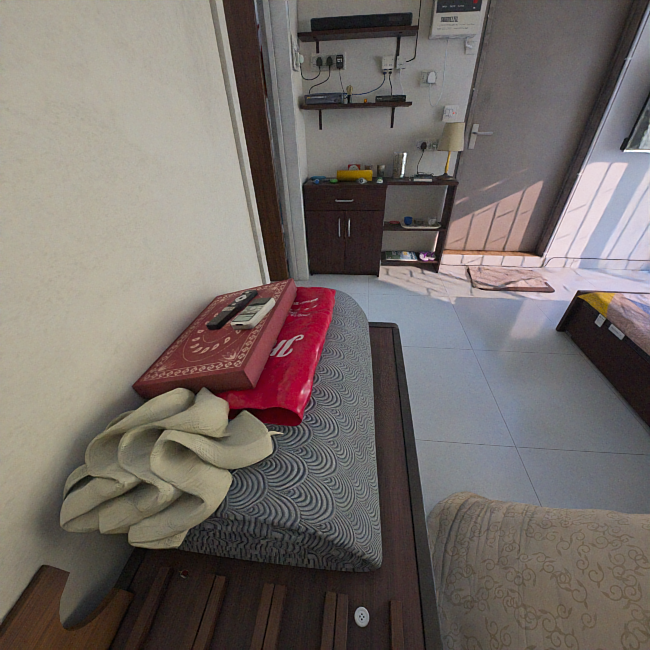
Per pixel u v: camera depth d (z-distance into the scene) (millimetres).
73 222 427
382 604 467
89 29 425
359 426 602
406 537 545
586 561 531
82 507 381
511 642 495
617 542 536
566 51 1666
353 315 897
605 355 1362
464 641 538
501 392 1322
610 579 488
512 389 1334
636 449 1065
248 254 1118
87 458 426
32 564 380
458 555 681
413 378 1412
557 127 1905
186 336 687
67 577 401
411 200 2225
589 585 497
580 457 1052
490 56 1728
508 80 1788
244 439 483
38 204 376
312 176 2199
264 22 1393
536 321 1771
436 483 999
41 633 358
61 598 421
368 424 649
